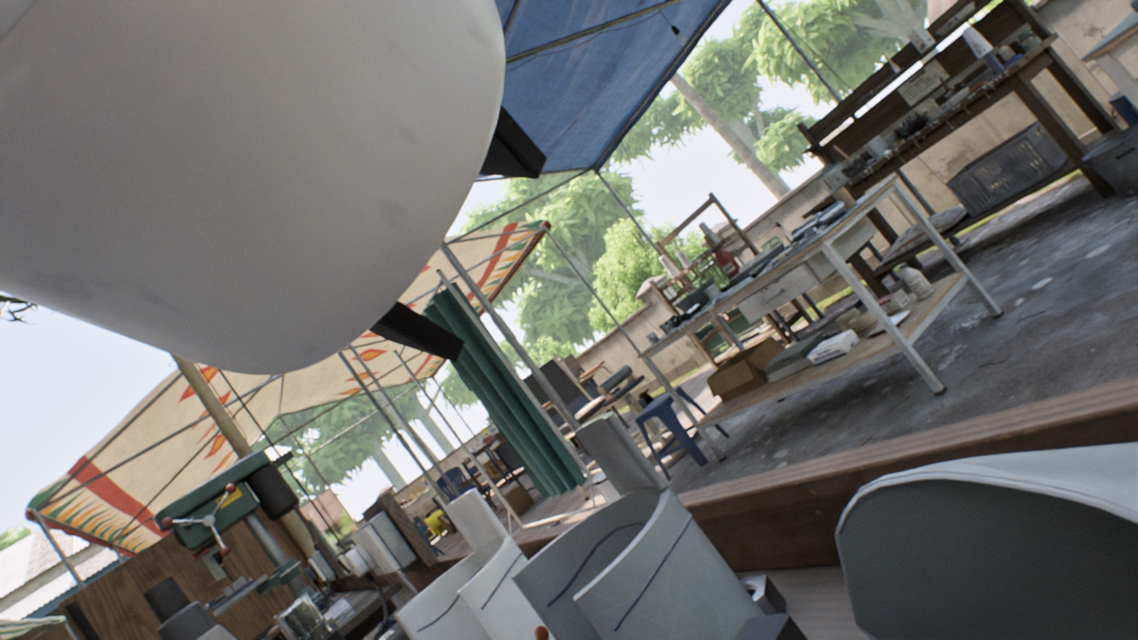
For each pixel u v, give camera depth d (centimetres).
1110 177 319.2
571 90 544.0
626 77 558.7
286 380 1042.4
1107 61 171.9
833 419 318.1
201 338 7.9
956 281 288.5
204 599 252.6
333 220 7.6
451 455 1366.2
